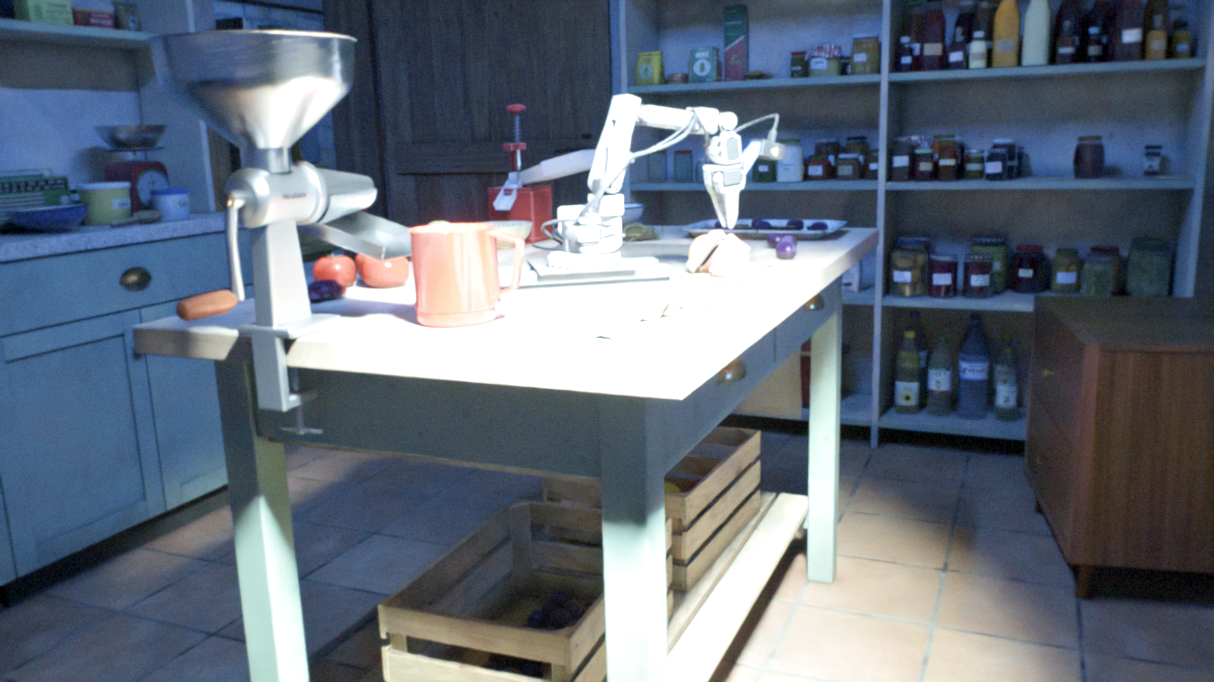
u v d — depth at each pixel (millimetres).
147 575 2531
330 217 1291
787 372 2419
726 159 1486
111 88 2931
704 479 1970
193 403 2793
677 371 1028
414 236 1242
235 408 1390
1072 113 3181
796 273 1628
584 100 3717
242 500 1422
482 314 1261
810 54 3258
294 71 1109
